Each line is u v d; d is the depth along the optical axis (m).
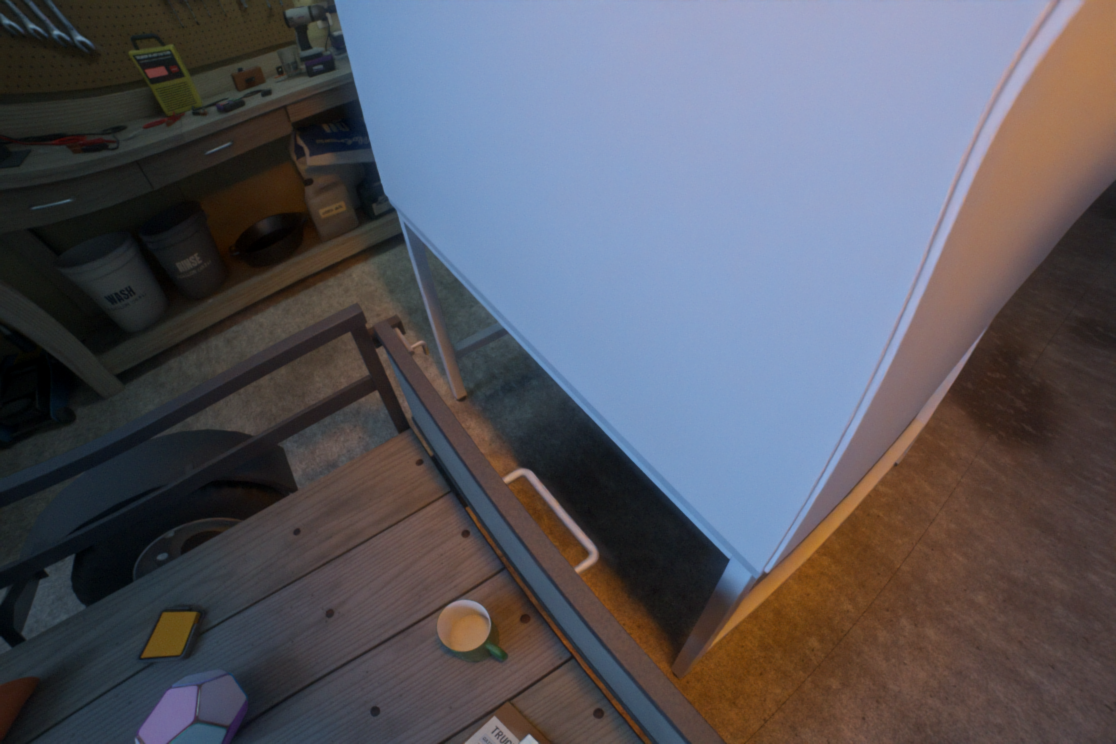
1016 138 0.199
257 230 2.286
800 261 0.294
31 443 1.675
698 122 0.309
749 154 0.288
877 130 0.212
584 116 0.407
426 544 0.914
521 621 0.802
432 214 0.914
